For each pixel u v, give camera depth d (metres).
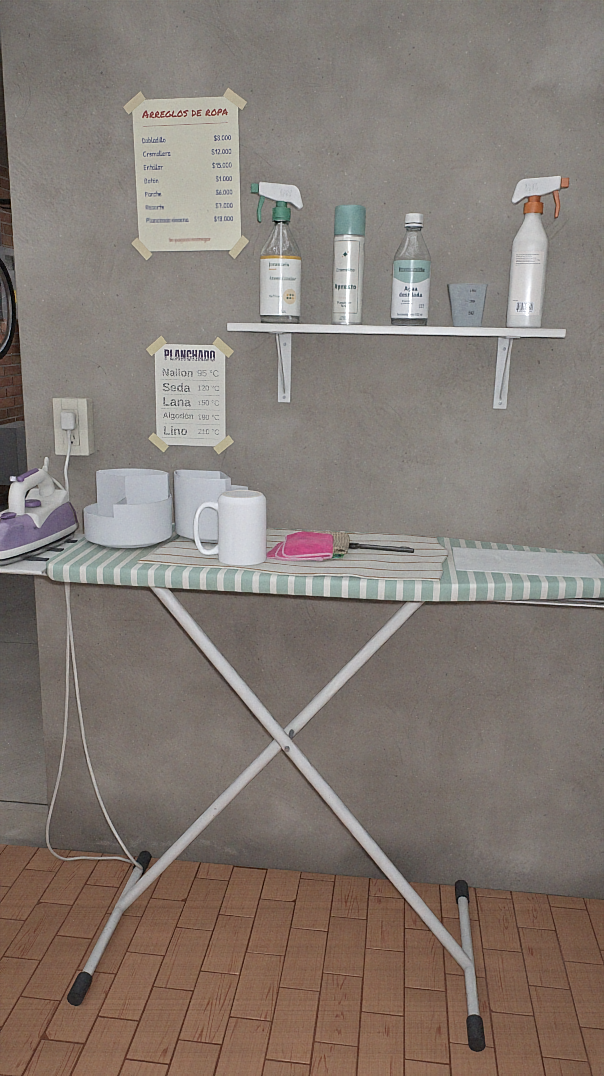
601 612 1.787
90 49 1.642
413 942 1.798
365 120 1.612
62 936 1.798
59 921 1.841
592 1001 1.650
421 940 1.804
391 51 1.578
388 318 1.696
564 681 1.834
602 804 1.891
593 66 1.544
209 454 1.807
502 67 1.563
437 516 1.781
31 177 1.713
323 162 1.640
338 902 1.919
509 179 1.607
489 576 1.437
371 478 1.778
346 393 1.742
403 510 1.786
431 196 1.630
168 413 1.794
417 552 1.576
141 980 1.680
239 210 1.677
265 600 1.870
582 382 1.680
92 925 1.831
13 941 1.780
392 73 1.587
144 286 1.739
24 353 1.803
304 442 1.777
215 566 1.453
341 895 1.942
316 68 1.600
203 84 1.632
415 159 1.618
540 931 1.839
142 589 1.900
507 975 1.712
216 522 1.573
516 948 1.787
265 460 1.795
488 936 1.820
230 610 1.886
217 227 1.690
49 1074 1.468
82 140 1.684
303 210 1.667
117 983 1.671
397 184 1.633
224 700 1.942
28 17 1.642
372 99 1.602
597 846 1.917
